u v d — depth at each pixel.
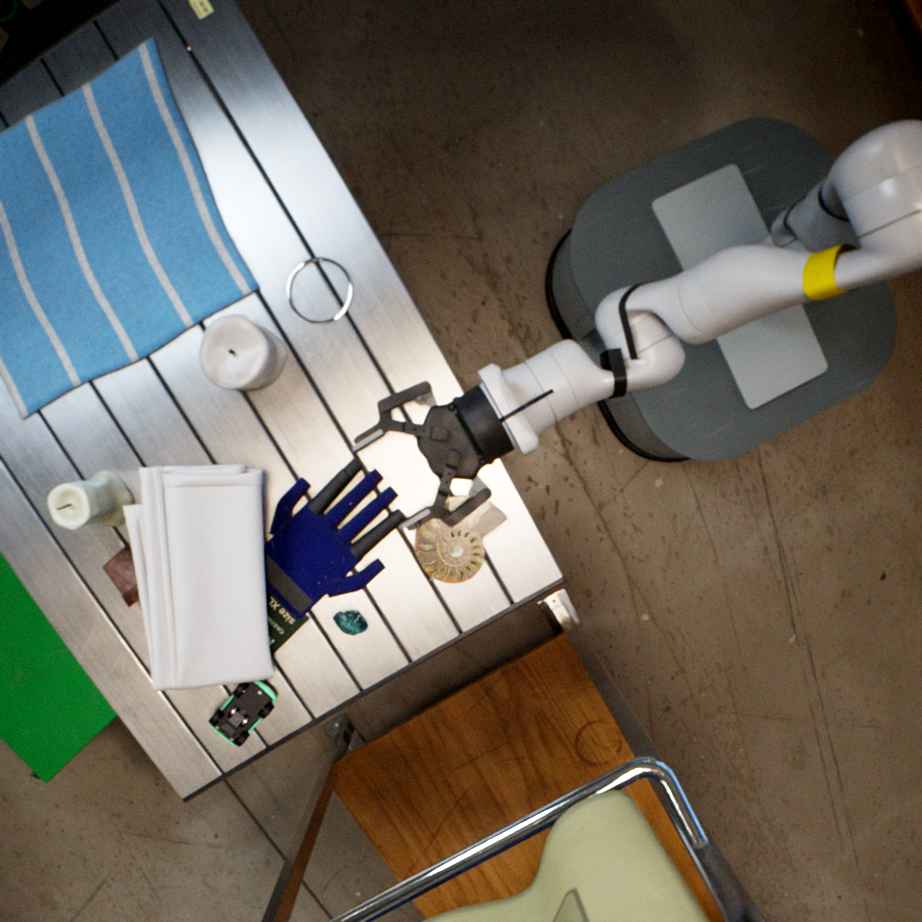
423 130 1.246
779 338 1.183
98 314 0.755
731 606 1.671
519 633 1.654
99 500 0.770
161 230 0.728
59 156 0.678
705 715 1.767
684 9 1.178
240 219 0.738
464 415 0.777
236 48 0.659
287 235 0.750
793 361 1.199
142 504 0.767
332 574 0.884
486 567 0.919
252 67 0.670
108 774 1.688
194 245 0.739
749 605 1.673
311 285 0.775
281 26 1.134
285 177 0.725
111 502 0.797
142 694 0.938
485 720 1.492
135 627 0.904
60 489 0.731
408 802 1.545
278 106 0.692
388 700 1.685
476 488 0.836
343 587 0.886
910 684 1.782
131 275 0.744
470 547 0.895
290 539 0.864
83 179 0.693
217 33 0.649
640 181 1.077
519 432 0.753
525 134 1.264
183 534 0.773
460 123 1.246
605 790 0.642
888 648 1.741
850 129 1.290
